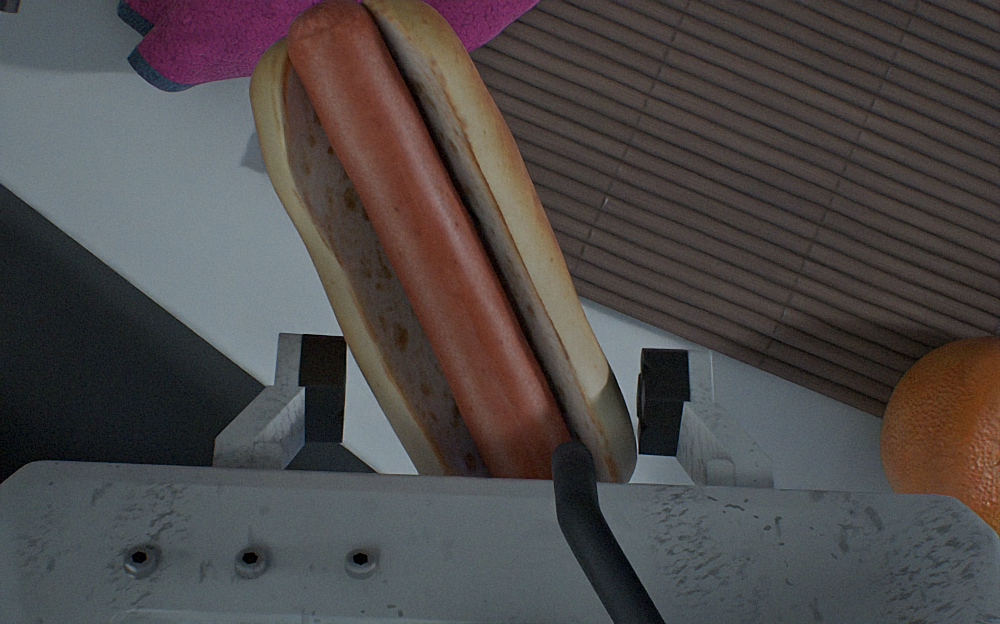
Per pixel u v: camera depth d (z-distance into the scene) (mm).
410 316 622
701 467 614
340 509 574
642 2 853
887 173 870
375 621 557
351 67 584
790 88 862
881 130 868
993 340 851
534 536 572
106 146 843
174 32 813
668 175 861
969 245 876
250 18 808
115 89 841
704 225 865
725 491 583
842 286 873
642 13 854
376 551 567
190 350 1609
